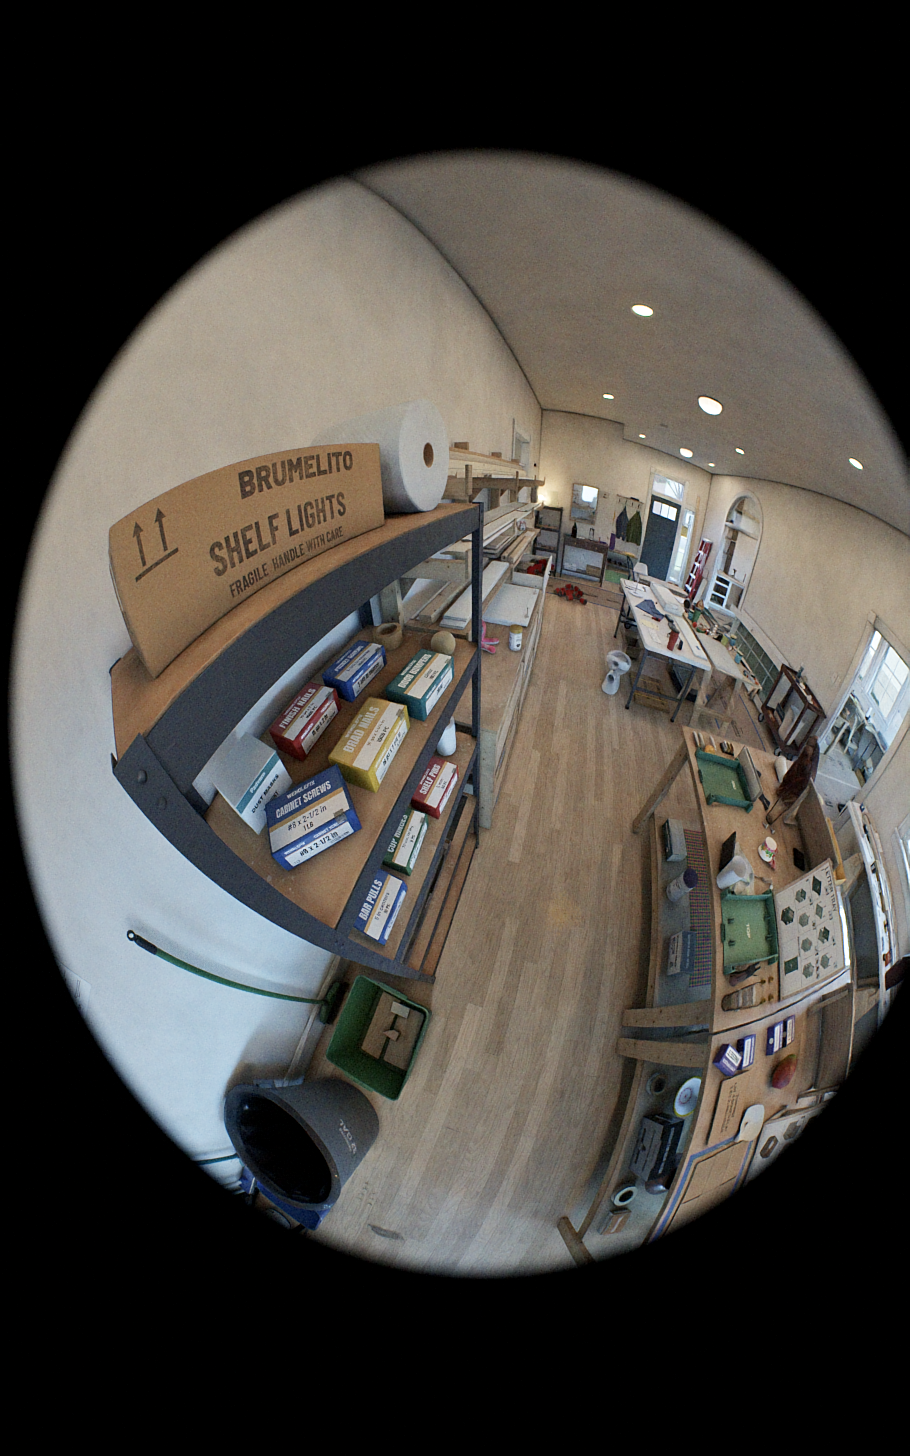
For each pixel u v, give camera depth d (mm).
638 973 1152
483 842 1808
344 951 372
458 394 1188
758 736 2477
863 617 792
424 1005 1095
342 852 446
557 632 3809
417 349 720
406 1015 1020
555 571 5501
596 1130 505
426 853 850
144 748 88
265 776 454
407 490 463
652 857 1463
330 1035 867
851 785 1612
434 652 779
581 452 4166
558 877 1635
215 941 418
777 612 2569
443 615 1223
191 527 130
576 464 4346
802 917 419
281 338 236
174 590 133
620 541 6259
